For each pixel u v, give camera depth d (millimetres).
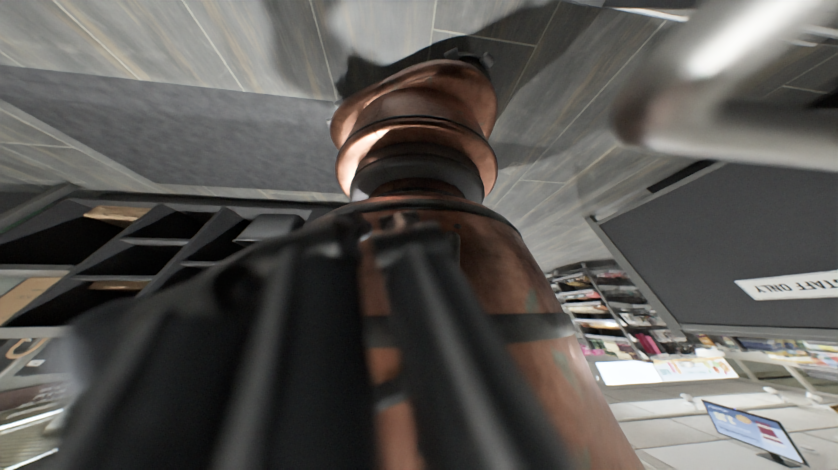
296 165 948
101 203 1070
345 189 472
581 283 2925
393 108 360
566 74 601
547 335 125
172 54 544
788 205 672
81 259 1086
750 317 742
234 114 704
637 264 1118
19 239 905
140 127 748
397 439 83
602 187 1151
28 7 458
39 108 676
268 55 548
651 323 2362
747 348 2390
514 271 156
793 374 3770
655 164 976
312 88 630
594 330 2856
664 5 300
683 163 972
